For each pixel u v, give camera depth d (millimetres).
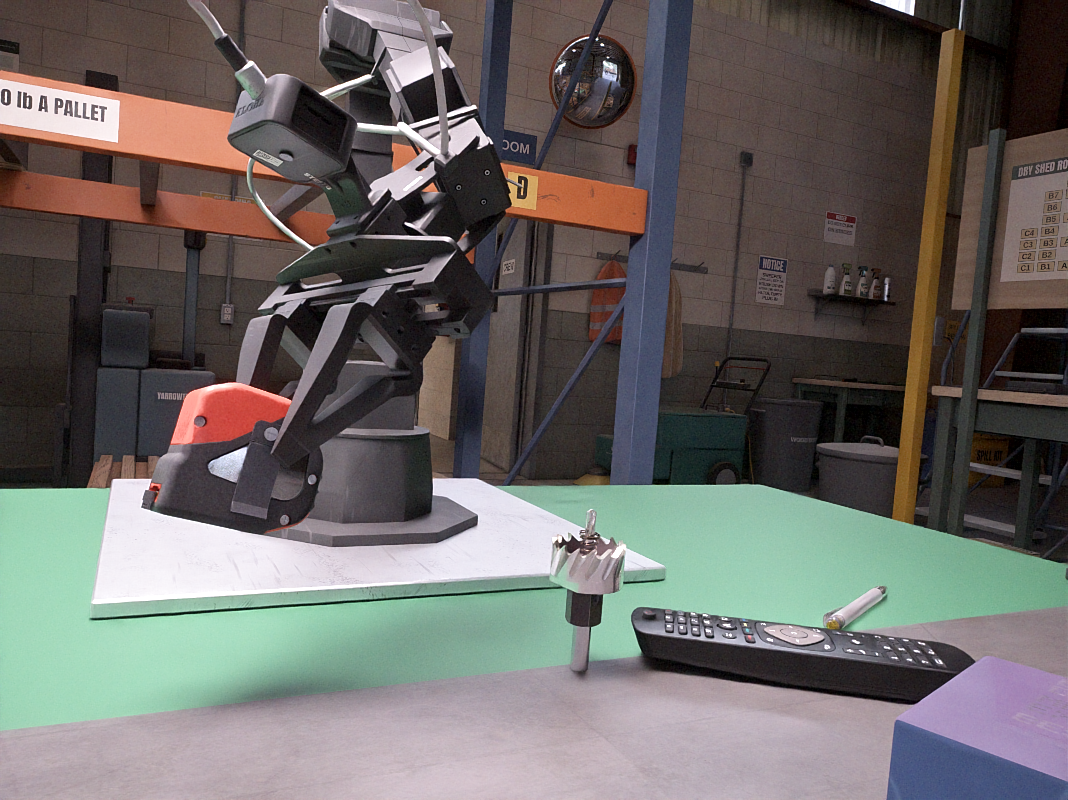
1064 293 2768
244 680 397
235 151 1457
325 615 498
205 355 4786
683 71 1836
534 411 5746
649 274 1843
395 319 384
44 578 528
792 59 6489
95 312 3642
